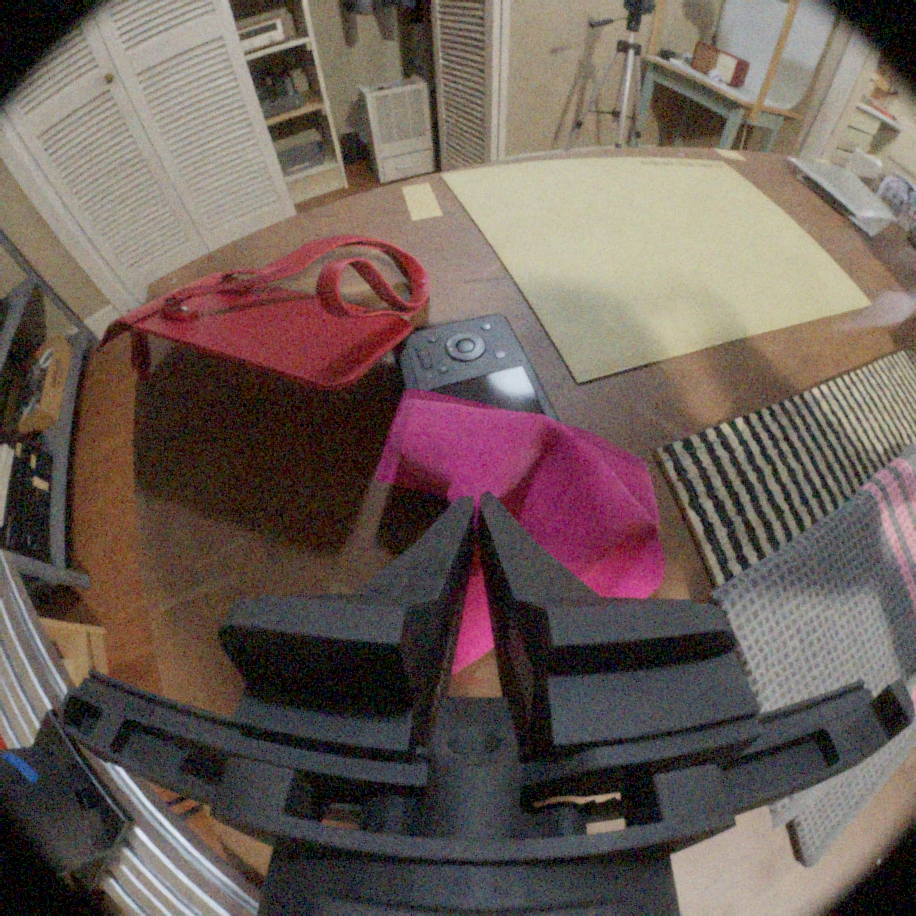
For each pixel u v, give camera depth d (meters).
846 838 0.091
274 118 1.325
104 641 0.895
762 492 0.175
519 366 0.186
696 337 0.221
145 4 0.503
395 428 0.145
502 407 0.176
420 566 0.081
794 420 0.193
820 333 0.230
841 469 0.178
